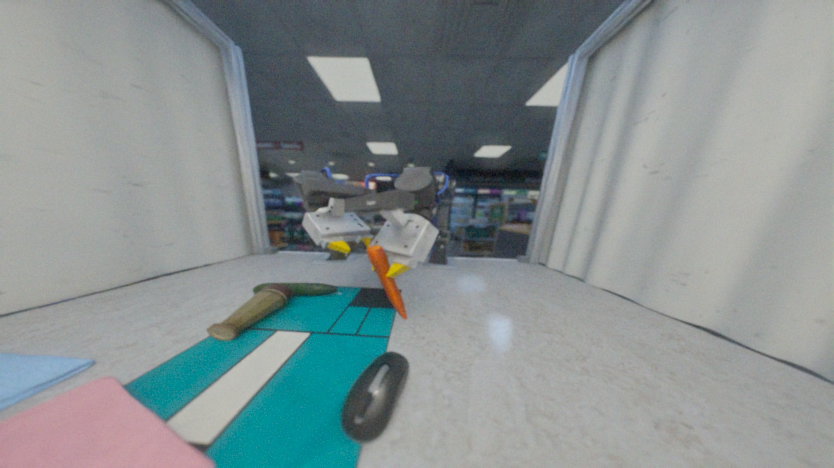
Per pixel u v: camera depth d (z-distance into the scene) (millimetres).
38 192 315
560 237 638
